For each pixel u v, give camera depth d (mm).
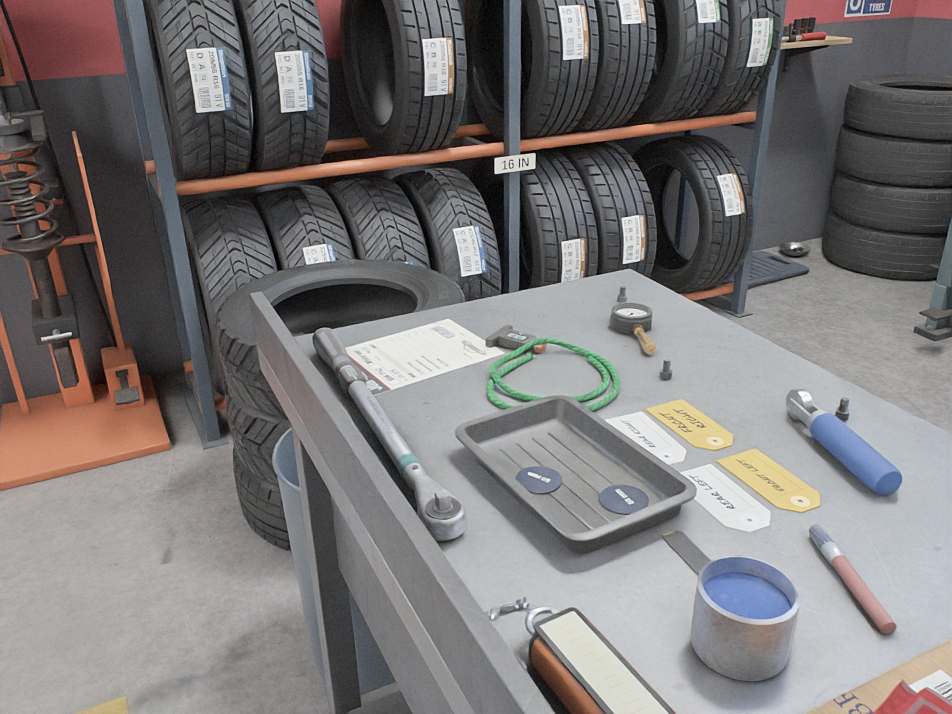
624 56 2611
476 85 2954
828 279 3775
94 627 1899
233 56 2115
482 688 581
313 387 907
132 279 2860
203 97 2112
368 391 1006
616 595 720
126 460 2526
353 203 2595
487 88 2936
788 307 3493
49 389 2881
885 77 3802
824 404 1011
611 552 771
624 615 698
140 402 2762
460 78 2403
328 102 2283
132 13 2053
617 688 583
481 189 3116
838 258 3894
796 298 3580
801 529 796
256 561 2095
